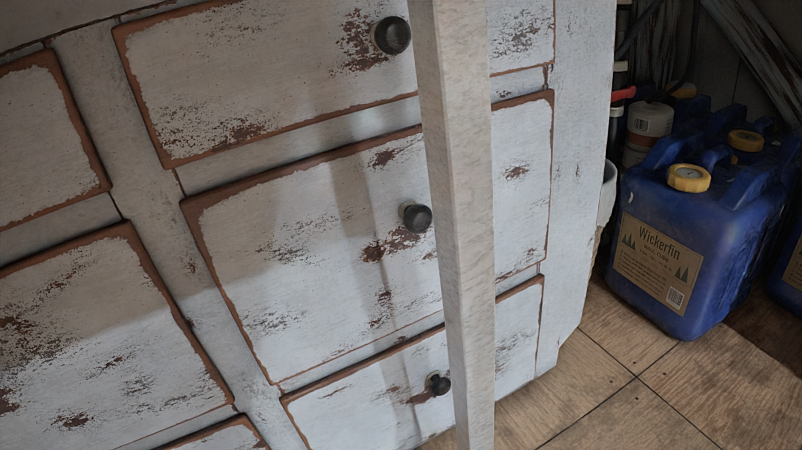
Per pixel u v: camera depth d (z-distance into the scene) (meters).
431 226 0.494
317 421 0.556
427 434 0.706
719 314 0.817
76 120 0.277
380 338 0.539
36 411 0.351
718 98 1.149
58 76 0.258
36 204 0.285
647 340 0.862
